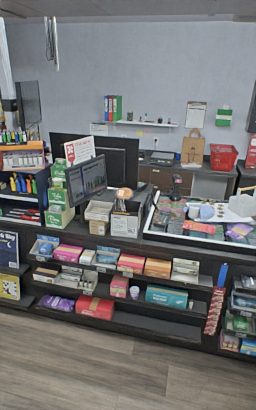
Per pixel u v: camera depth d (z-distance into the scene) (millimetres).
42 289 2112
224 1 954
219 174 3160
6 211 2004
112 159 1947
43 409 1686
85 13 1205
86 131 3801
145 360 1994
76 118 3755
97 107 3622
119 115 3472
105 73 3414
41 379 1850
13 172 1846
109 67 3373
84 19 3026
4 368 1913
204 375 1903
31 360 1971
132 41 3190
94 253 1799
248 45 2943
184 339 1798
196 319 1865
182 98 3328
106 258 1752
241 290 1526
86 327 2243
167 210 2089
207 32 2980
